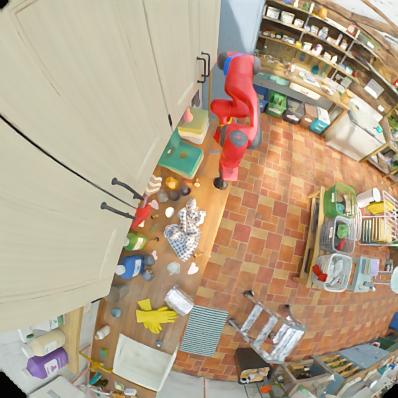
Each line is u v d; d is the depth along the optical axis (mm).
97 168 253
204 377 1125
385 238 1377
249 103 574
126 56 205
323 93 1630
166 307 812
